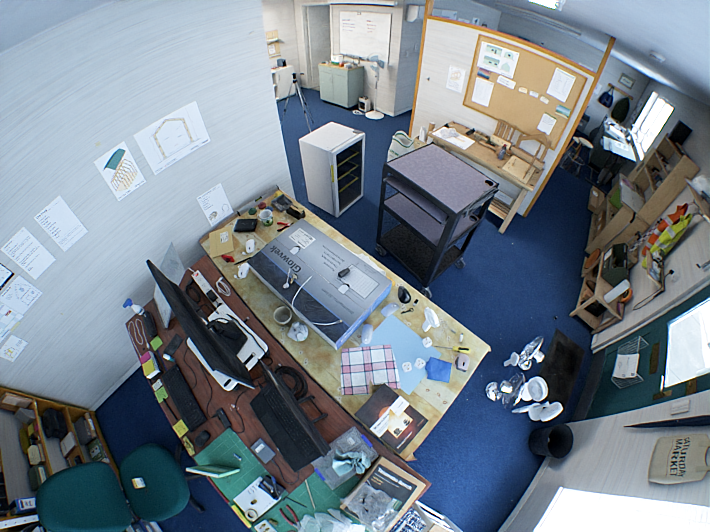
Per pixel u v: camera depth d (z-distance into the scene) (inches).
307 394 48.32
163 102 41.00
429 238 75.19
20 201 24.26
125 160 41.55
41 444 29.87
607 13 22.05
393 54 137.81
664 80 65.36
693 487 12.87
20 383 32.78
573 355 78.59
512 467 59.46
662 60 26.81
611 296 68.92
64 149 28.39
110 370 63.39
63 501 18.82
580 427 55.26
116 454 54.35
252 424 44.22
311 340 55.11
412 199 67.56
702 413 19.05
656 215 67.77
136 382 71.00
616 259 80.77
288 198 78.09
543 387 62.51
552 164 91.55
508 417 68.99
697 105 46.77
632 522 17.53
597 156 150.72
